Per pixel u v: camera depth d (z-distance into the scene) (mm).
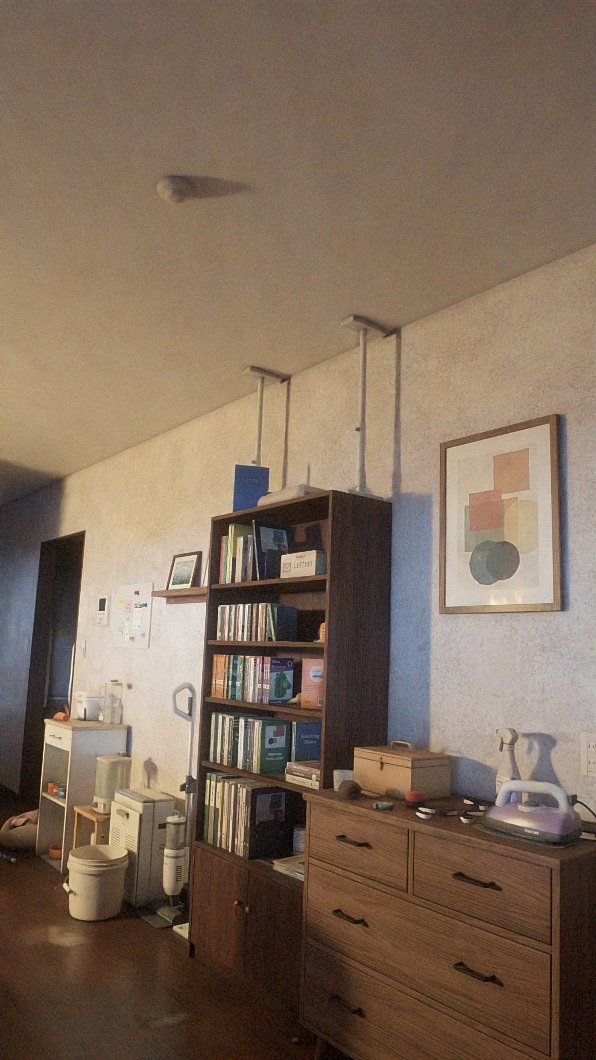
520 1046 1559
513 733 2048
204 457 3860
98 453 4793
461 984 1701
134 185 1974
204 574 3605
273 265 2371
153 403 3769
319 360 3135
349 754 2426
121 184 1971
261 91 1617
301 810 2845
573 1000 1538
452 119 1679
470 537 2368
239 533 3058
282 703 2723
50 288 2573
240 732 2812
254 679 2778
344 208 2047
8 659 6042
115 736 4048
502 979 1618
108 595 4552
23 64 1551
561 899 1543
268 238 2214
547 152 1774
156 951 2854
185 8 1400
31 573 5853
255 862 2622
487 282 2421
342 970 2012
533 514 2190
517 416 2306
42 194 2023
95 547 4868
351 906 2020
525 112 1643
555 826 1666
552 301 2255
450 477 2470
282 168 1883
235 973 2600
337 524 2499
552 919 1547
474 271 2355
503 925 1637
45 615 5694
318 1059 2090
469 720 2296
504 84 1563
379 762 2244
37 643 5631
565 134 1707
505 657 2222
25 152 1845
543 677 2110
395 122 1698
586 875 1614
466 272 2364
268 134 1757
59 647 7185
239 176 1922
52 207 2085
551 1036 1507
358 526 2562
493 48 1468
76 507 5247
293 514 2891
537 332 2286
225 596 3102
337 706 2414
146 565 4230
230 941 2618
